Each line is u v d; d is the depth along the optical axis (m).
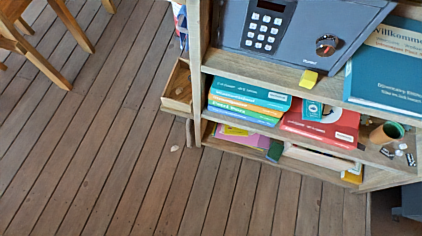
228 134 1.366
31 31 1.705
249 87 0.867
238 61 0.733
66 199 1.329
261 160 1.348
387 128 0.990
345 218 1.336
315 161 1.305
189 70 1.158
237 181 1.388
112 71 1.639
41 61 1.321
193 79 0.797
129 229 1.281
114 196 1.339
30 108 1.520
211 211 1.324
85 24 1.779
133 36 1.754
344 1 0.517
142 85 1.606
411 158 0.984
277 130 1.019
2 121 1.484
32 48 1.255
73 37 1.732
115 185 1.361
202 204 1.336
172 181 1.397
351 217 1.339
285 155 1.354
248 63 0.732
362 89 0.669
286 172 1.417
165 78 1.632
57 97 1.554
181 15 0.682
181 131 1.492
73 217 1.297
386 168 0.986
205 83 0.920
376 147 1.004
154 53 1.706
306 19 0.576
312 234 1.300
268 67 0.728
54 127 1.478
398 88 0.681
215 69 0.722
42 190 1.343
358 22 0.550
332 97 0.696
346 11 0.534
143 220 1.298
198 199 1.345
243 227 1.300
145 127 1.495
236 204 1.341
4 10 1.208
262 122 1.001
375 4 0.505
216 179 1.390
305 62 0.697
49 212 1.303
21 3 1.229
